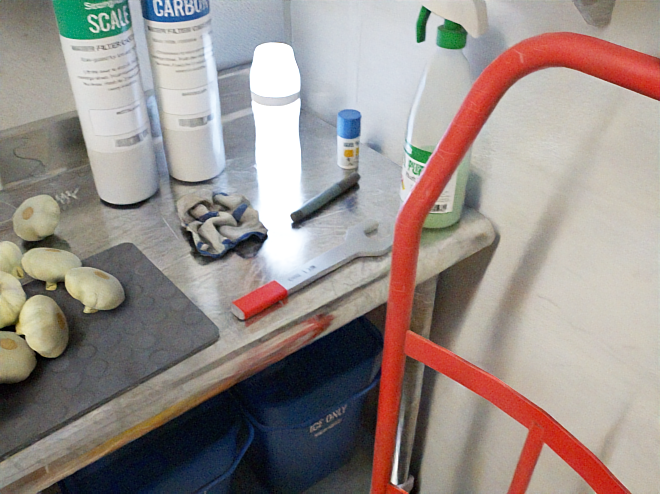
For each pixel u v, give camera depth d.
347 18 0.956
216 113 0.872
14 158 0.877
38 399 0.592
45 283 0.725
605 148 0.691
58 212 0.795
